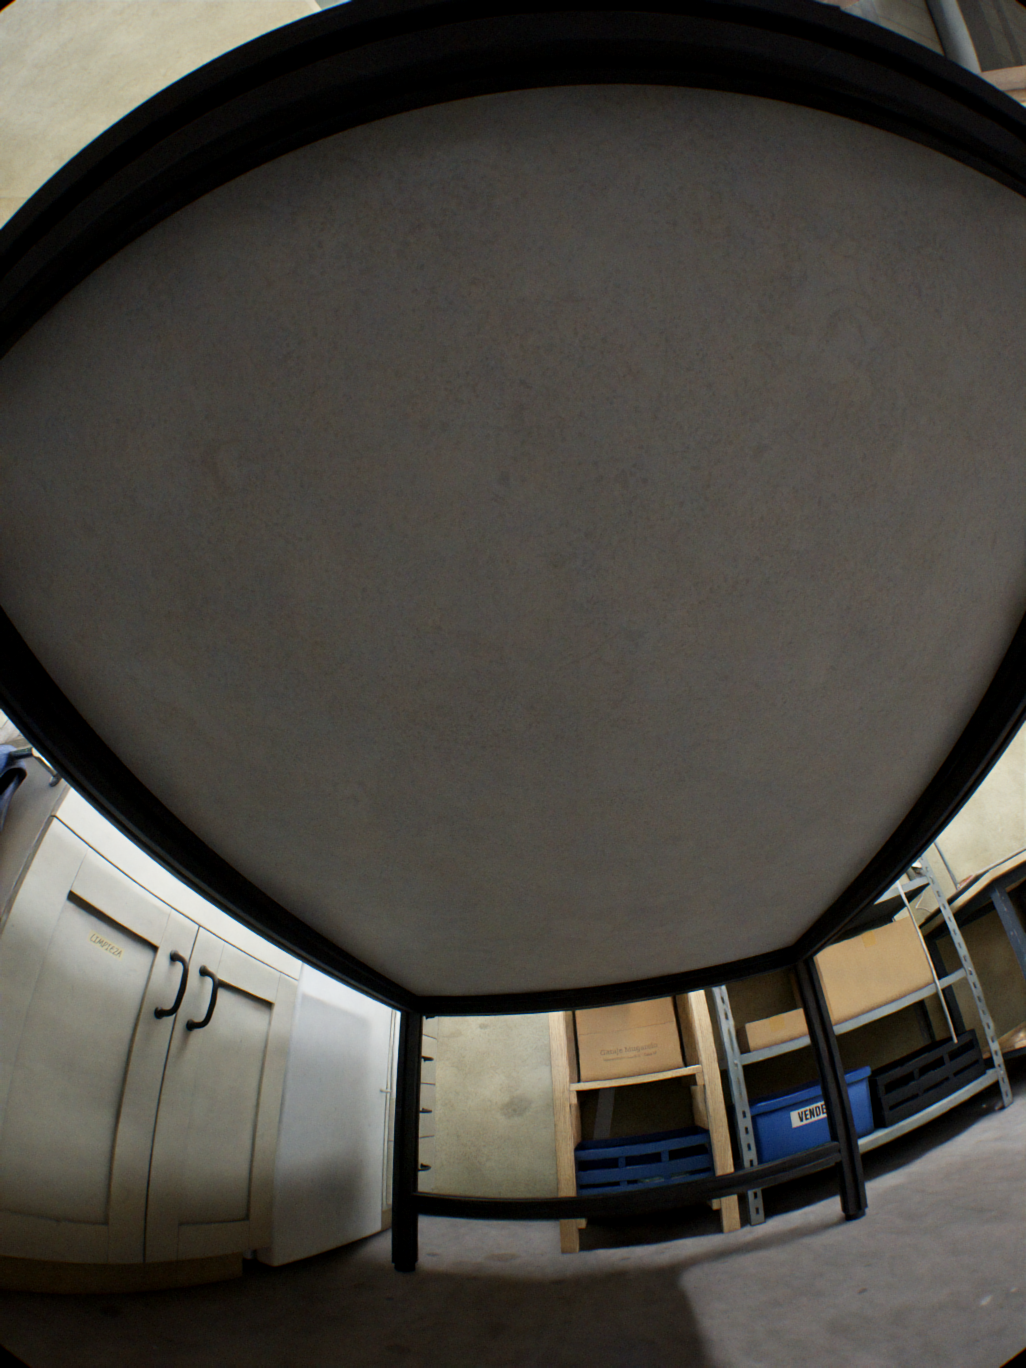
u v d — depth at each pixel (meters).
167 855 0.447
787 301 0.174
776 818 0.502
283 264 0.160
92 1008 0.371
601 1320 0.301
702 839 0.519
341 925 0.691
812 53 0.052
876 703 0.377
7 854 0.370
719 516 0.261
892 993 0.952
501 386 0.213
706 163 0.129
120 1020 0.406
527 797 0.442
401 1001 0.963
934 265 0.137
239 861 0.546
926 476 0.231
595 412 0.223
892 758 0.442
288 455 0.229
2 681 0.264
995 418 0.192
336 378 0.204
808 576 0.288
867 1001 0.968
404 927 0.686
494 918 0.656
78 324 0.150
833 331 0.181
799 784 0.457
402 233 0.158
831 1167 0.787
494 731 0.379
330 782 0.422
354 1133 0.805
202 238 0.140
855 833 0.560
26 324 0.130
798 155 0.116
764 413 0.218
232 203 0.131
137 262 0.138
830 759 0.431
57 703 0.328
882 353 0.183
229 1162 0.444
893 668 0.348
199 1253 0.258
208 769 0.412
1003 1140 0.340
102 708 0.353
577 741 0.390
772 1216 0.592
